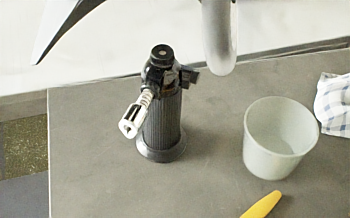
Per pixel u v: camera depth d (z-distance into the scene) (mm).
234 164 462
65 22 376
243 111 509
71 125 488
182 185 444
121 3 659
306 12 659
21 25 619
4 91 539
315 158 470
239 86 534
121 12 646
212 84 535
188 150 471
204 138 482
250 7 663
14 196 1103
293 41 616
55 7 394
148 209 425
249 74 548
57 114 497
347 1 680
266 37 620
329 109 491
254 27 633
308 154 473
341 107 486
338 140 487
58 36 382
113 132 484
